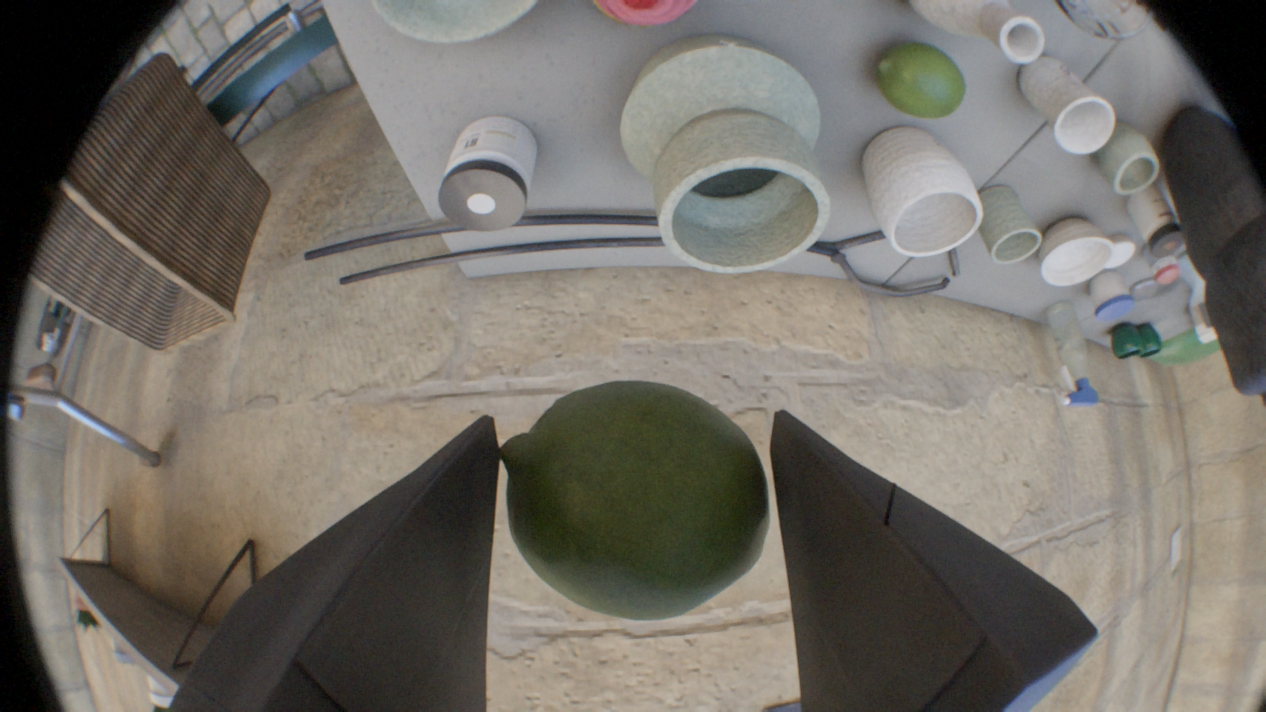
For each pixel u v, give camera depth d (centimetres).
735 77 15.8
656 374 44.1
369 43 11.8
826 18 14.2
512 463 8.0
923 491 44.8
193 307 24.6
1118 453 52.2
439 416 41.0
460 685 6.1
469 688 6.4
